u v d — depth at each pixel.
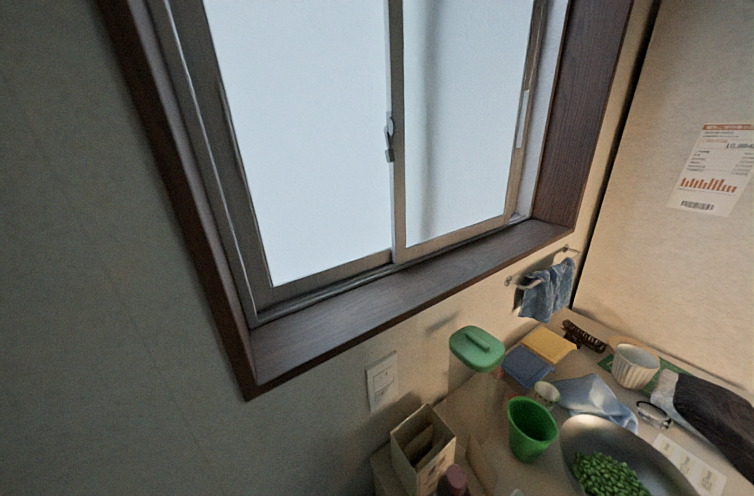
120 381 0.250
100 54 0.184
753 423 0.480
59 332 0.216
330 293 0.491
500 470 0.482
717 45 0.537
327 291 0.493
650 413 0.556
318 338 0.394
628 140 0.687
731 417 0.488
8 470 0.225
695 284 0.644
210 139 0.340
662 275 0.692
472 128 0.573
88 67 0.183
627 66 0.637
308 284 0.487
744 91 0.522
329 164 0.445
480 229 0.697
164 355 0.265
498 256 0.602
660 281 0.698
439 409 0.595
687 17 0.561
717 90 0.550
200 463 0.324
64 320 0.215
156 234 0.232
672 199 0.642
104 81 0.189
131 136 0.205
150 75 0.193
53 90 0.177
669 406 0.541
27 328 0.205
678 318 0.685
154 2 0.262
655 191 0.666
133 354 0.250
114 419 0.257
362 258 0.538
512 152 0.676
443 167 0.561
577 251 0.739
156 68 0.213
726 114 0.547
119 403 0.256
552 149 0.728
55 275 0.205
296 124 0.397
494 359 0.429
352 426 0.469
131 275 0.231
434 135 0.521
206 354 0.288
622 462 0.466
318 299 0.478
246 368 0.308
